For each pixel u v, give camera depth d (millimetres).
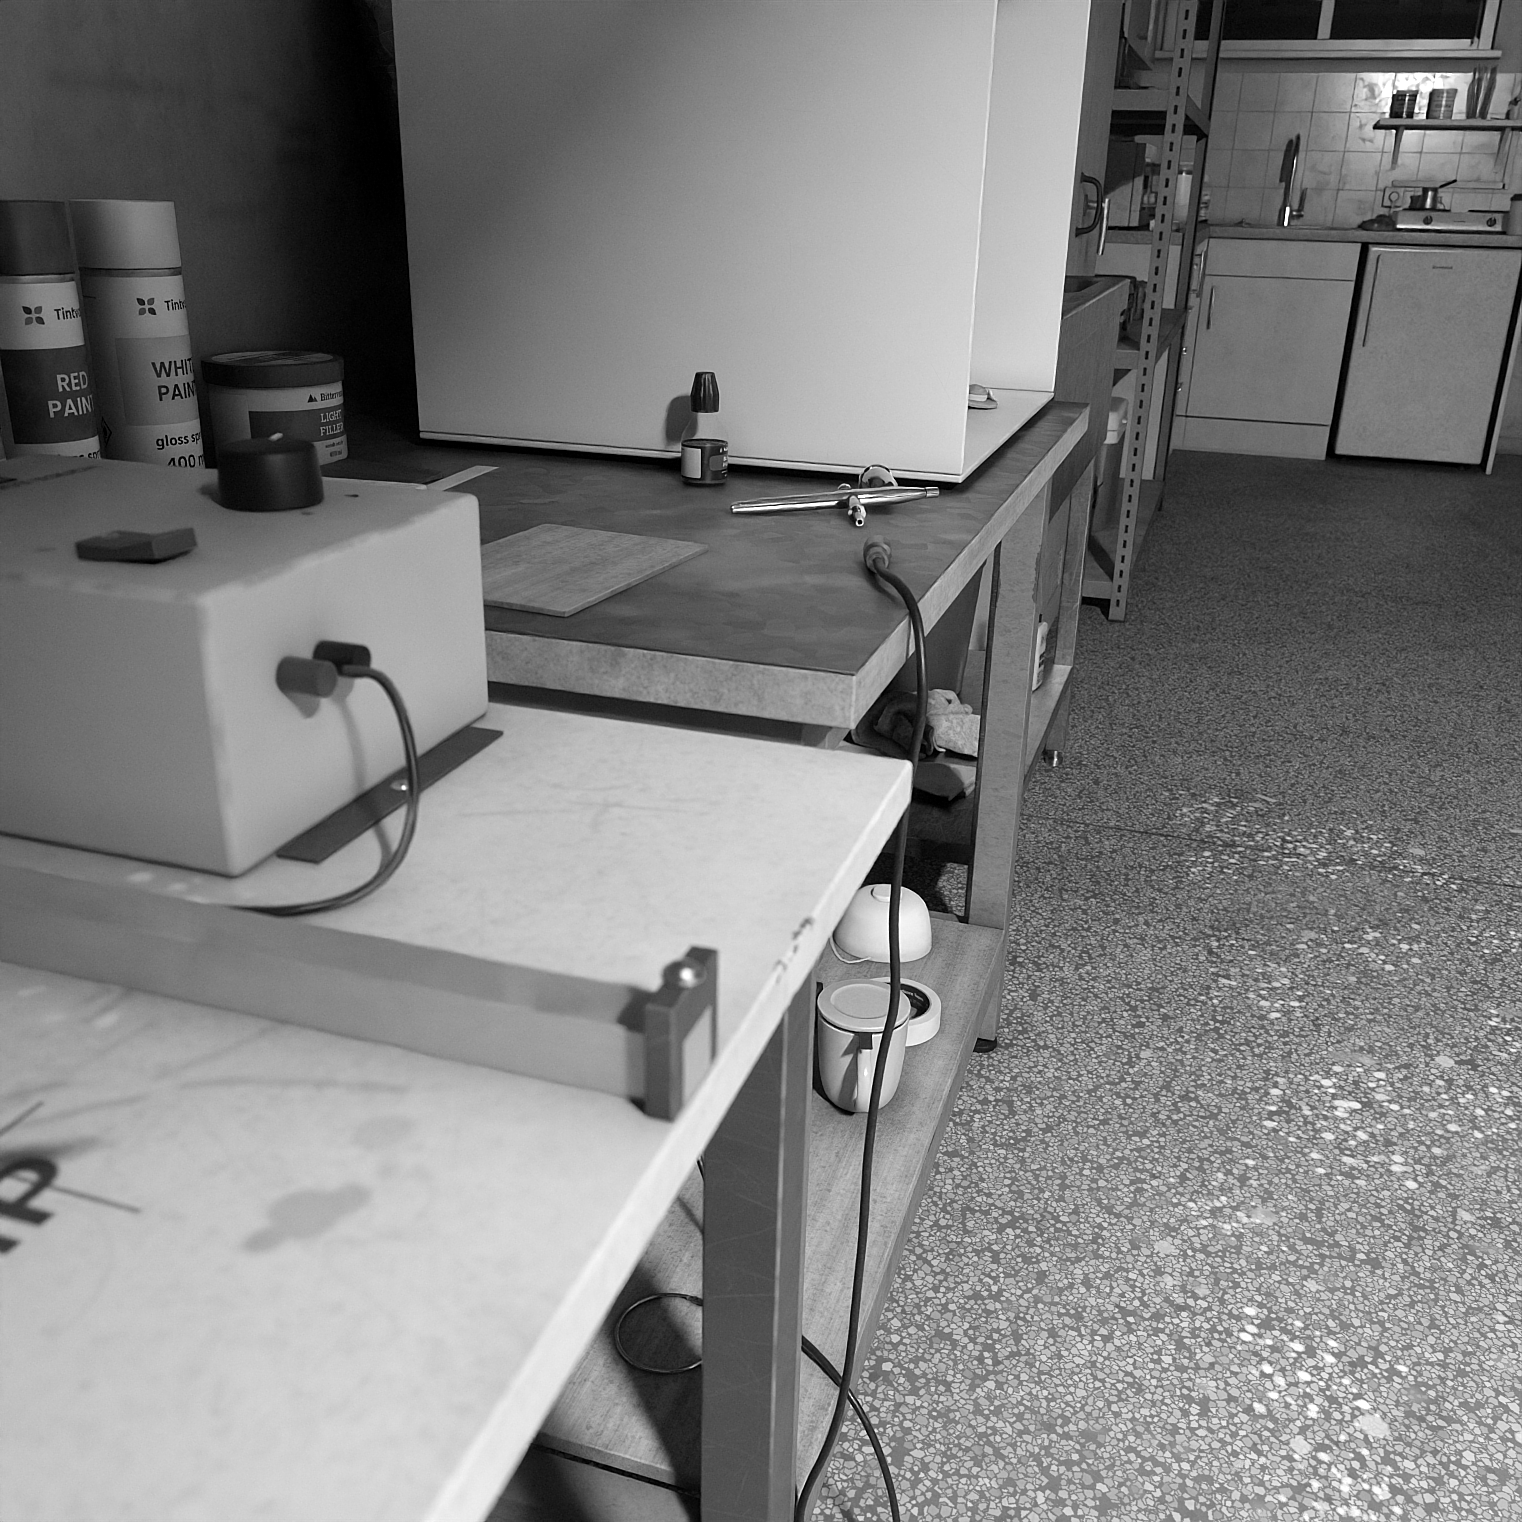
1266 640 3529
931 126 994
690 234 1073
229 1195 320
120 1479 250
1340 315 5731
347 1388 270
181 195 1145
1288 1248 1488
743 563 866
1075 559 2578
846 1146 1340
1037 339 1514
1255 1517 1184
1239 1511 1189
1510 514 5027
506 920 442
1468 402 5669
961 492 1084
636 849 491
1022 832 2439
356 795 520
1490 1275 1458
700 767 562
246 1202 318
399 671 536
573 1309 294
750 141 1036
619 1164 334
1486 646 3525
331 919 440
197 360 1189
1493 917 2188
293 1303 290
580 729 597
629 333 1114
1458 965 2048
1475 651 3483
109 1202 317
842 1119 1379
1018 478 1142
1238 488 5360
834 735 779
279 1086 359
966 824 1978
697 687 706
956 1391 1301
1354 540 4587
